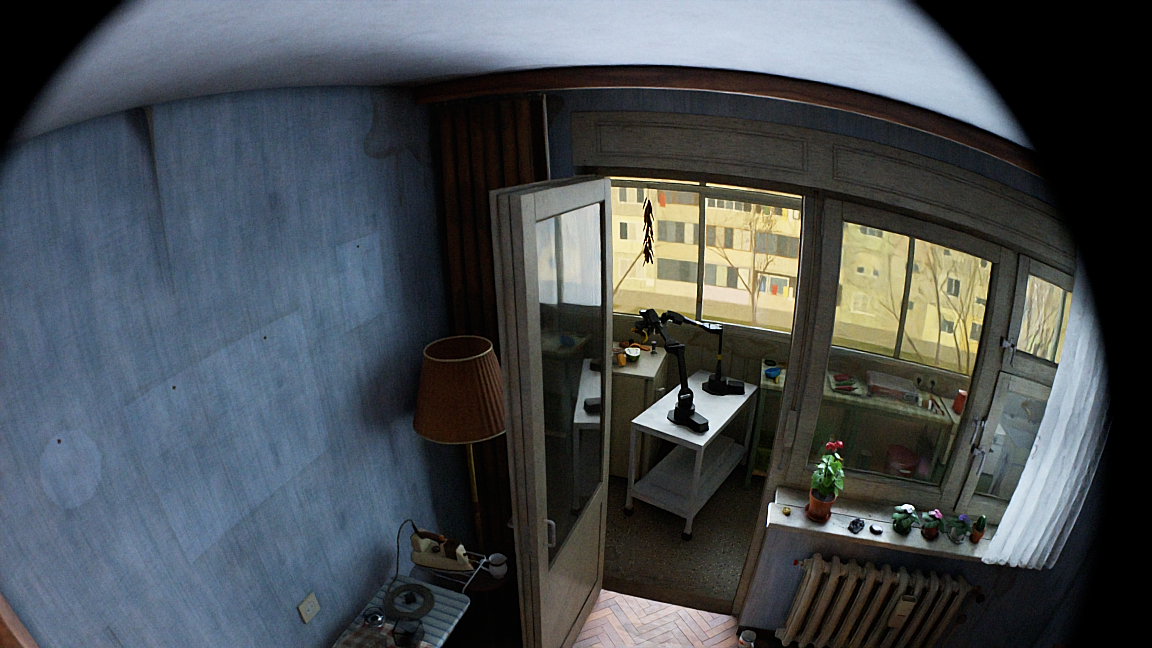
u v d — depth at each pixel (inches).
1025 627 70.28
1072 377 44.42
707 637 104.74
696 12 26.27
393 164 65.67
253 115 42.80
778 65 39.84
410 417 82.10
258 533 56.48
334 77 46.24
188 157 37.71
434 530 94.45
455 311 82.65
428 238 77.23
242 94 40.41
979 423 65.96
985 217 48.13
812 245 68.24
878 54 24.66
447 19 29.66
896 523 76.24
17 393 27.36
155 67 21.98
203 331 45.35
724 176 69.72
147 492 41.77
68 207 27.84
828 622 85.89
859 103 43.14
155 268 38.37
